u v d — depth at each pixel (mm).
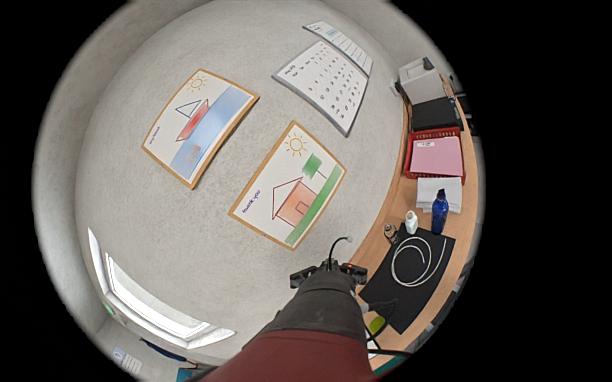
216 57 278
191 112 288
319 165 343
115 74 189
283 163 332
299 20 261
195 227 341
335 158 347
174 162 300
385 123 376
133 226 315
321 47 289
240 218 338
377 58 326
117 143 270
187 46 249
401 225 304
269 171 331
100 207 279
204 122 297
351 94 328
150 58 227
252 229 345
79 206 239
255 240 365
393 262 254
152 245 331
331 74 311
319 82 312
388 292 193
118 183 289
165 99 281
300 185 344
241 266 372
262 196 336
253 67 299
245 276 379
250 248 366
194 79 272
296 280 163
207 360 674
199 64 275
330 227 390
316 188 350
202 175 327
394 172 408
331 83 316
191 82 272
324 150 340
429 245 133
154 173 308
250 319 422
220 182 335
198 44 254
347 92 325
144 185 307
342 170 354
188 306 379
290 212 350
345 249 415
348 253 422
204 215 340
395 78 360
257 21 253
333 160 347
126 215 307
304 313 52
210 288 373
